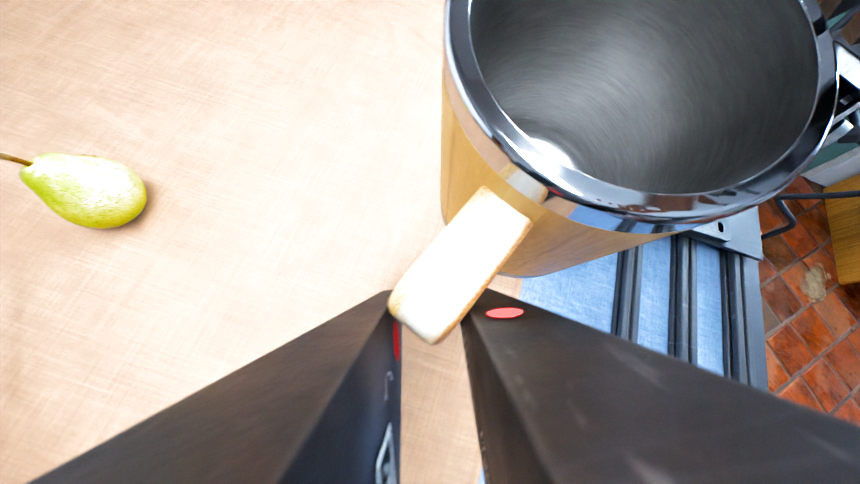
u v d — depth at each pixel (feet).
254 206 1.121
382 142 1.291
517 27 0.328
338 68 1.396
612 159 0.458
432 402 0.980
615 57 0.361
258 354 0.959
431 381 1.000
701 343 1.180
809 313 4.129
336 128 1.284
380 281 1.090
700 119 0.306
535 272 0.432
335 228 1.134
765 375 1.181
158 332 0.941
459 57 0.198
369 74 1.408
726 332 1.187
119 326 0.932
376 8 1.566
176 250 1.031
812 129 0.195
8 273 0.938
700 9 0.274
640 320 1.178
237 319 0.985
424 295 0.216
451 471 0.922
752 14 0.245
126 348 0.915
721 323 1.221
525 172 0.188
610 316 1.167
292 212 1.133
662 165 0.356
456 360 1.033
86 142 1.117
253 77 1.316
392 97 1.380
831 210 4.770
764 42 0.243
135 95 1.210
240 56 1.345
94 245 1.001
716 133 0.285
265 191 1.146
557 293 1.170
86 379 0.875
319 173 1.202
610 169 0.467
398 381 0.279
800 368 3.829
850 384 3.846
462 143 0.236
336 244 1.114
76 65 1.221
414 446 0.931
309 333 0.202
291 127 1.256
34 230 0.991
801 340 3.989
